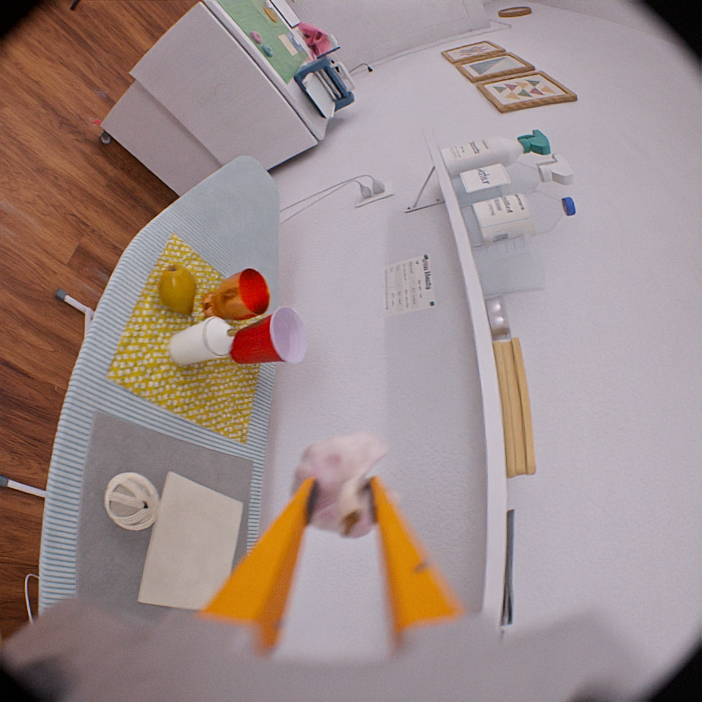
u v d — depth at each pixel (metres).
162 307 0.447
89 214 1.036
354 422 0.593
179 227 0.491
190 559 0.373
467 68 0.999
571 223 0.521
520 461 0.337
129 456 0.344
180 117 0.950
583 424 0.389
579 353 0.433
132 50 1.109
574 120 0.614
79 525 0.254
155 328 0.431
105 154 1.082
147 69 0.723
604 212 0.486
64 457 0.271
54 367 0.871
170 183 1.333
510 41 1.020
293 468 0.613
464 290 0.593
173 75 0.774
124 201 1.207
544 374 0.454
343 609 0.438
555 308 0.484
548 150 0.514
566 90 0.648
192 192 0.521
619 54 0.617
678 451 0.280
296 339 0.580
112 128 0.979
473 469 0.454
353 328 0.687
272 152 1.151
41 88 0.689
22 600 0.492
